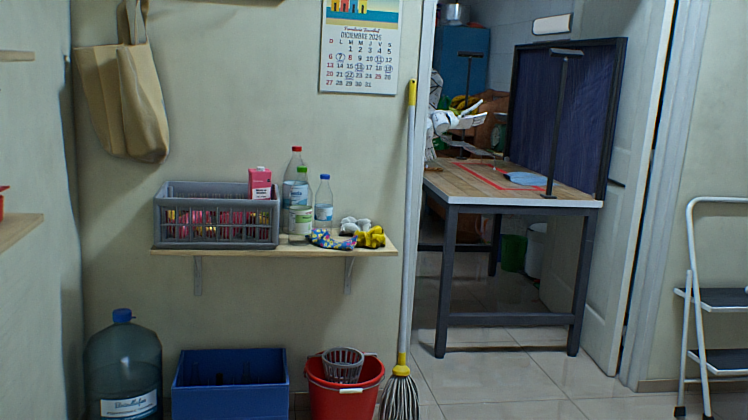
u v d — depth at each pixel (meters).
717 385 2.952
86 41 2.139
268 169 2.269
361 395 2.280
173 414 2.168
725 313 2.876
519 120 4.107
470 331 3.458
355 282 2.516
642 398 2.836
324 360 2.392
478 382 2.889
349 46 2.295
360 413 2.310
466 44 5.872
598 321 3.138
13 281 1.655
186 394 2.160
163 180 2.290
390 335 2.598
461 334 3.411
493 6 5.894
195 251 2.049
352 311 2.542
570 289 3.539
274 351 2.494
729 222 2.767
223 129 2.287
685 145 2.634
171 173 2.290
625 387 2.929
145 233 2.322
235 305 2.448
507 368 3.047
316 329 2.532
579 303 3.150
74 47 2.136
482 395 2.774
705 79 2.587
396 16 2.301
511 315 3.117
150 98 2.105
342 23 2.272
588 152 3.192
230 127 2.290
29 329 1.780
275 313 2.485
